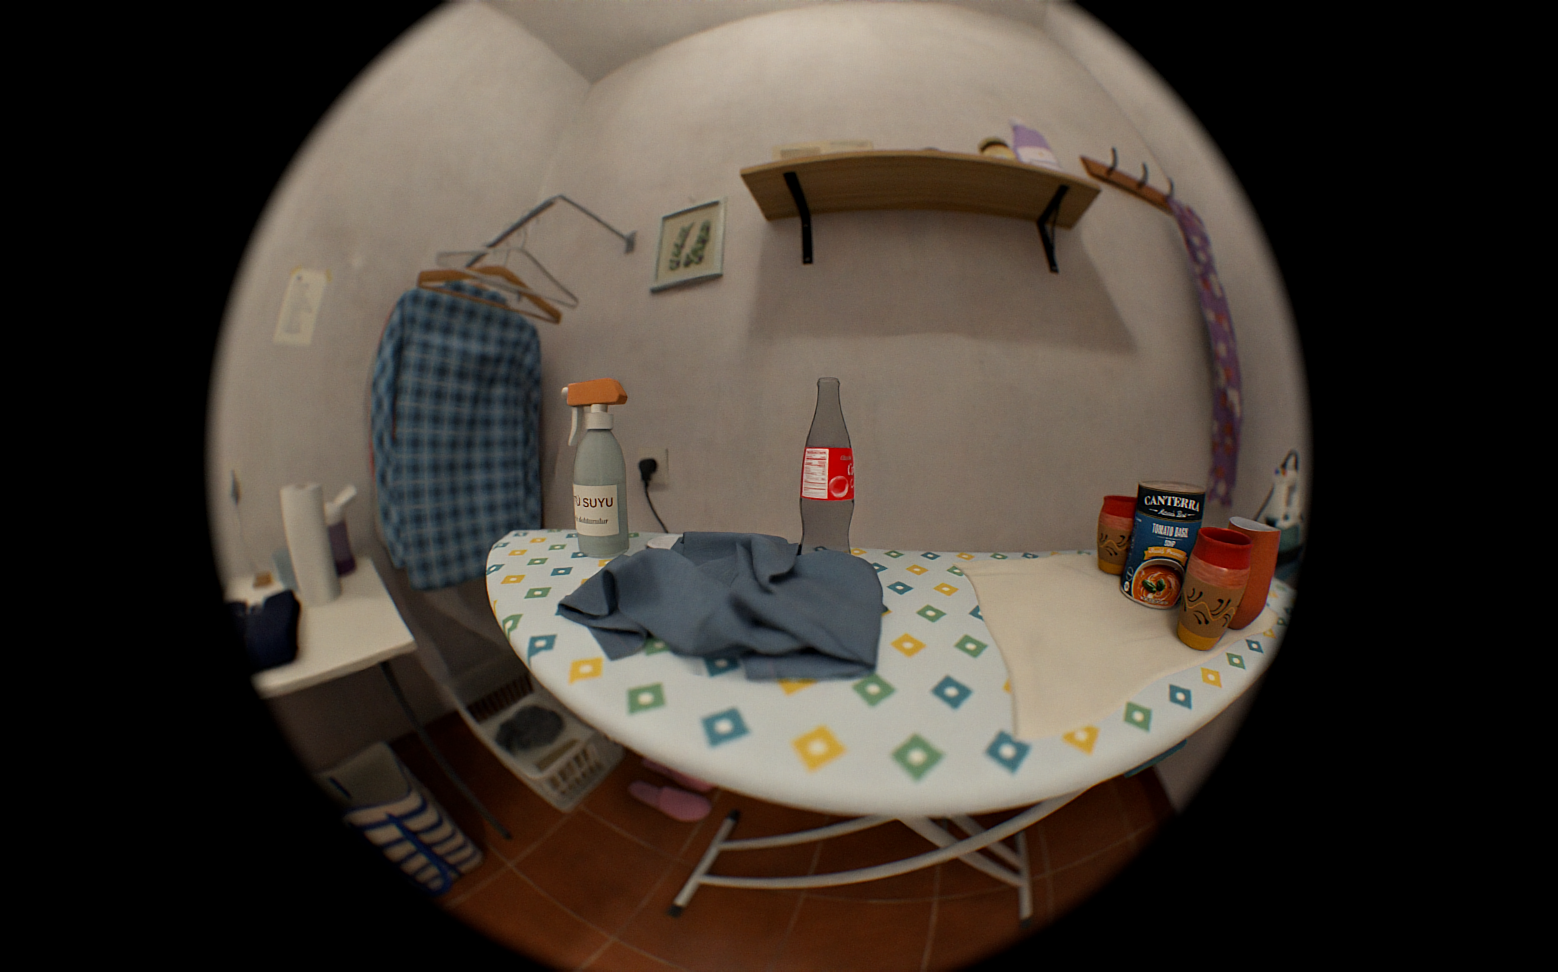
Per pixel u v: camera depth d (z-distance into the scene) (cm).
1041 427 47.8
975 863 15.1
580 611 22.7
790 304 62.5
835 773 10.0
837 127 54.9
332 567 24.1
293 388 21.7
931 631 21.2
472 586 83.2
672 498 73.6
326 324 29.0
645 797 58.2
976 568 31.9
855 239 57.1
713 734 12.7
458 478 59.1
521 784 48.8
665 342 72.3
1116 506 22.2
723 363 67.8
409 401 43.7
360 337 42.0
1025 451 49.3
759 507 66.9
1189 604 7.8
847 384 59.9
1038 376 47.4
